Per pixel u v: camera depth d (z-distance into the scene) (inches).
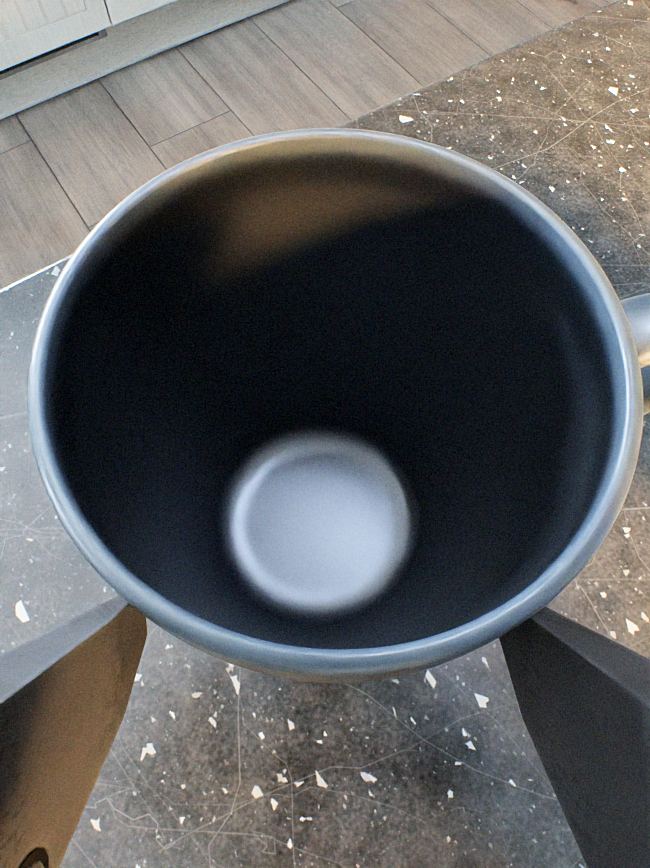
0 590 6.59
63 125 59.57
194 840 5.65
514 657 3.91
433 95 9.75
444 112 9.59
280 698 6.16
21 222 54.52
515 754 5.95
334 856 5.60
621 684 2.75
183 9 61.68
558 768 3.31
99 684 3.44
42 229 54.17
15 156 57.88
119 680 3.69
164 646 6.36
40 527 6.87
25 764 2.75
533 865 5.56
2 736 2.58
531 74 9.98
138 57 63.12
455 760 5.93
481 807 5.76
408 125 9.47
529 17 66.69
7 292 8.18
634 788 2.65
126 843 5.64
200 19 63.64
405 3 67.56
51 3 51.67
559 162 9.16
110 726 3.59
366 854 5.61
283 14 66.68
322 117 59.91
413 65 63.16
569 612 6.50
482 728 6.04
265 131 59.10
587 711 3.02
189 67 63.02
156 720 6.07
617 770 2.78
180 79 62.25
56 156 57.84
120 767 5.90
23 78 58.10
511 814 5.74
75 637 3.30
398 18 66.43
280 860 5.59
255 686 6.21
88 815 5.73
